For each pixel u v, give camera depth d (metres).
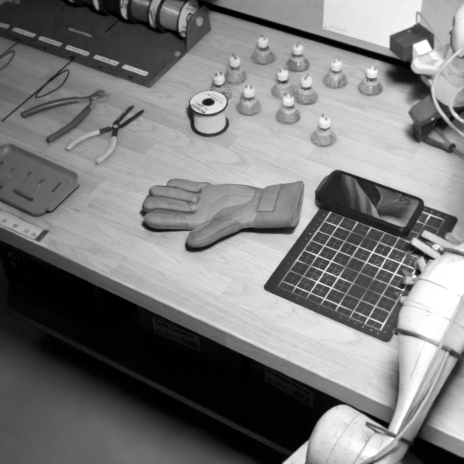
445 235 1.367
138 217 1.469
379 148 1.567
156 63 1.752
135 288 1.361
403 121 1.617
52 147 1.606
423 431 1.189
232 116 1.647
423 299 1.012
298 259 1.386
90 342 2.104
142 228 1.451
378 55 1.961
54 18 1.886
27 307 2.188
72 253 1.418
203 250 1.411
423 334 0.996
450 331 0.995
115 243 1.429
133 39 1.837
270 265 1.382
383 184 1.501
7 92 1.730
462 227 1.423
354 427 0.997
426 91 1.678
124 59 1.767
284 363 1.267
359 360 1.249
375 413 1.225
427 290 1.014
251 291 1.347
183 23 1.783
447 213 1.447
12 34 1.849
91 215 1.477
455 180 1.501
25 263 2.293
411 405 0.949
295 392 1.900
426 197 1.475
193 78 1.736
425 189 1.488
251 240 1.422
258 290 1.347
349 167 1.535
